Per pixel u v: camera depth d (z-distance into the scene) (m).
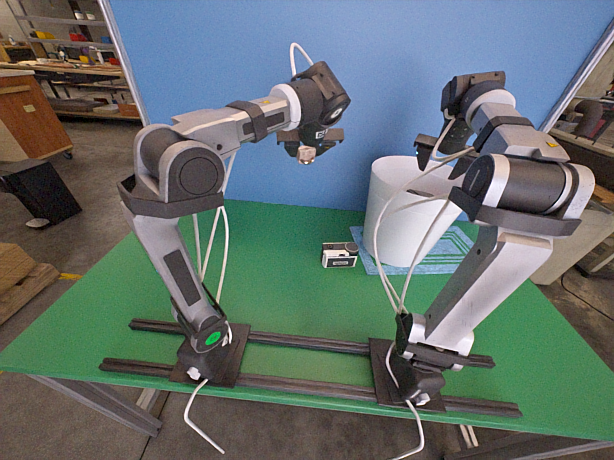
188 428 1.011
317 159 0.853
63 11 8.686
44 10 8.086
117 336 0.516
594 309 1.642
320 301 0.619
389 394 0.436
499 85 0.337
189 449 0.960
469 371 0.502
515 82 0.660
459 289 0.286
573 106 2.583
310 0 0.587
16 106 2.407
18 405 1.039
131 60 0.702
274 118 0.288
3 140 2.426
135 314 0.560
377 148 0.810
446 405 0.433
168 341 0.514
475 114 0.343
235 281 0.655
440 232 0.622
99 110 4.157
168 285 0.292
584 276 1.888
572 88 0.643
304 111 0.310
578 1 0.552
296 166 0.877
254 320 0.565
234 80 0.713
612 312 1.632
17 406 1.036
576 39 0.593
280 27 0.625
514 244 0.229
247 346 0.516
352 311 0.601
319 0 0.586
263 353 0.506
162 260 0.265
